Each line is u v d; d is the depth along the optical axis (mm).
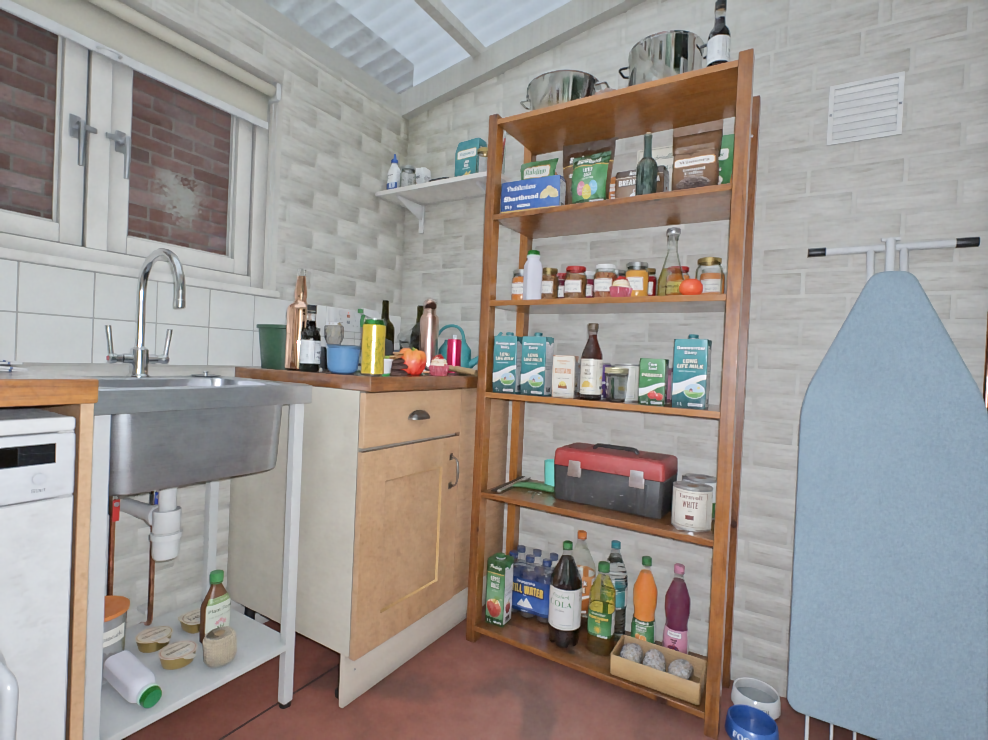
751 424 1553
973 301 1290
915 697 1131
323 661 1575
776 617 1512
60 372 1257
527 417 1964
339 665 1419
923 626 1142
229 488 1648
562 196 1618
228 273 1687
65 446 778
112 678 1127
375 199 2143
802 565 1275
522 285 1749
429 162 2231
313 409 1438
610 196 1695
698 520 1384
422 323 1950
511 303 1652
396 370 1508
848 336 1300
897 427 1221
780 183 1519
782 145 1519
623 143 1776
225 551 1649
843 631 1213
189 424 1133
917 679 1134
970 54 1299
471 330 2103
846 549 1235
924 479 1181
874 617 1188
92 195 1357
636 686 1427
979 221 1286
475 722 1340
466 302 2119
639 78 1507
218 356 1592
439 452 1622
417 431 1523
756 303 1551
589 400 1520
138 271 1370
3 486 719
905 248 1347
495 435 1921
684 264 1664
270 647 1336
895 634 1165
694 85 1404
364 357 1366
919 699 1127
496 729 1318
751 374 1554
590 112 1581
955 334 1308
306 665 1551
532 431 1948
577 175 1584
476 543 1713
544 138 1778
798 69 1501
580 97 1626
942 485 1163
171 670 1223
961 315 1302
